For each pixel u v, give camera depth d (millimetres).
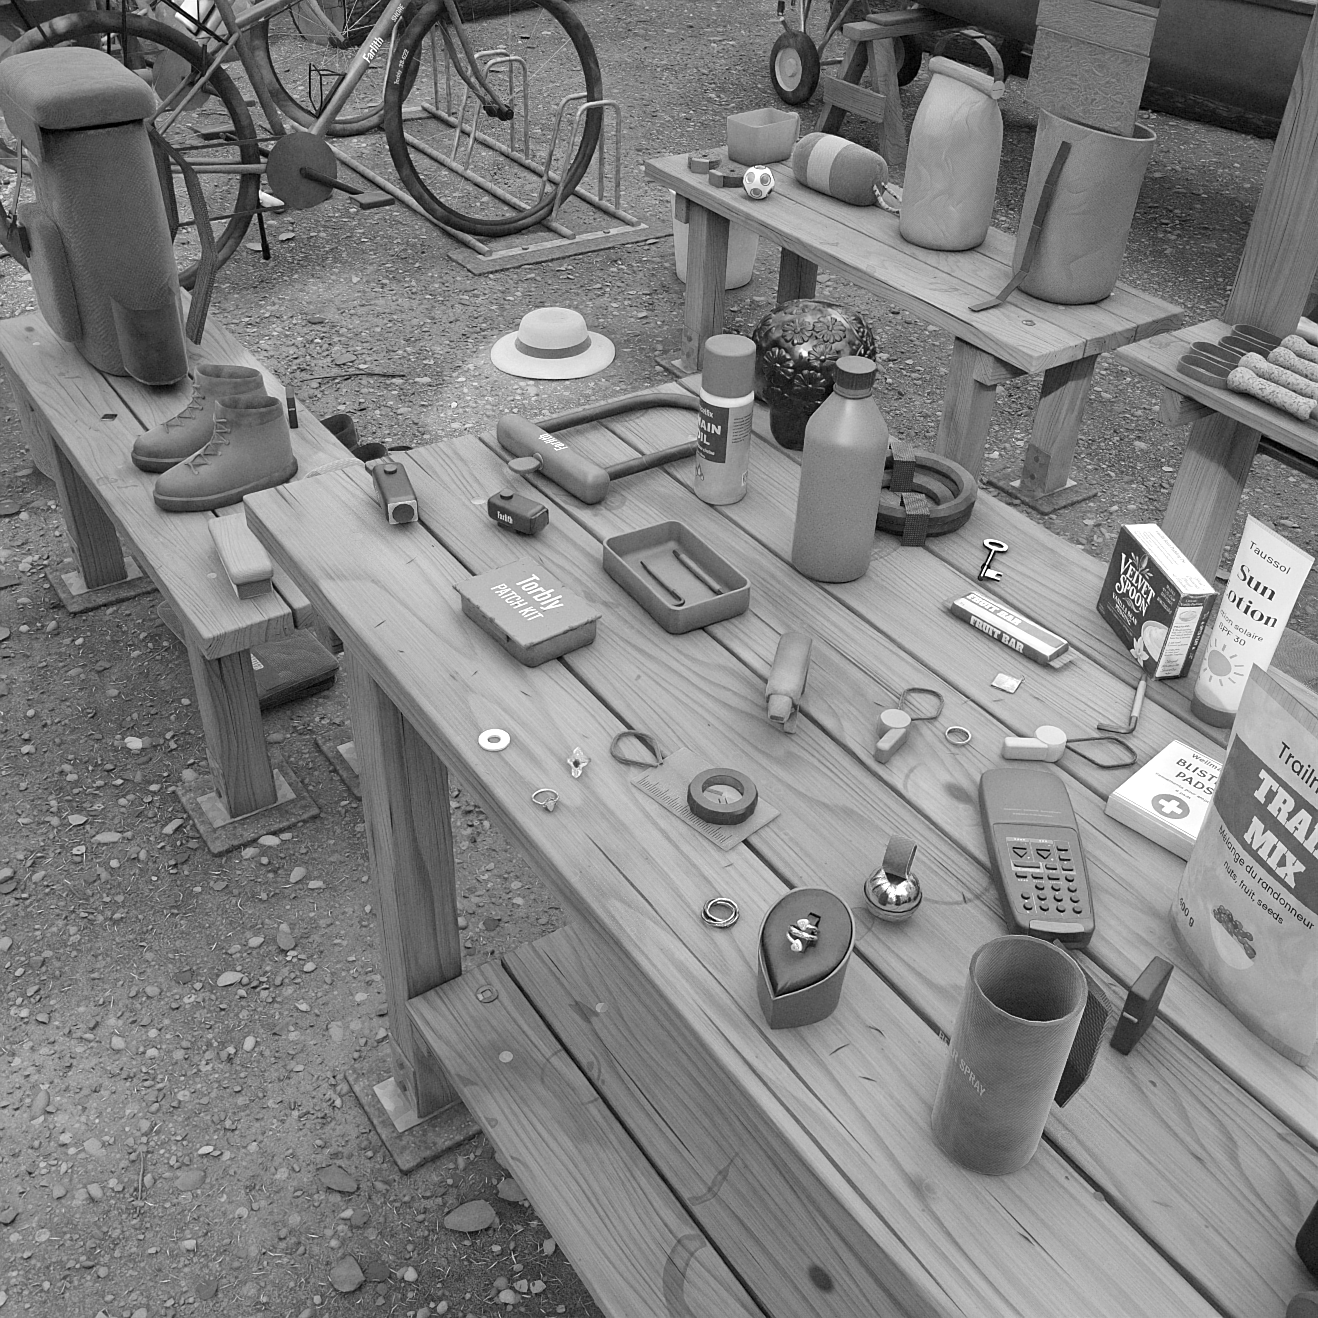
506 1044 1507
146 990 1849
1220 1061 863
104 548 2542
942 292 2690
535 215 4144
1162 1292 739
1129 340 2610
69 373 2290
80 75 2056
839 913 859
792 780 1055
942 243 2847
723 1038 860
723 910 946
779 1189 1379
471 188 4457
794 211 3029
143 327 2156
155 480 2024
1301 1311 691
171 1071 1752
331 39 4689
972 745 1097
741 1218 1353
